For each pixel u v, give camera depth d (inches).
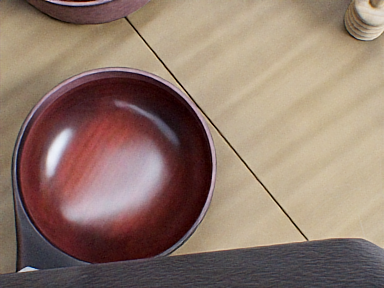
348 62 14.25
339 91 14.16
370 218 13.78
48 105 13.13
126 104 13.72
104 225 13.50
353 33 14.22
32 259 12.46
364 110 14.10
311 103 14.13
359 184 13.88
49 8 13.49
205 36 14.35
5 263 13.69
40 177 13.42
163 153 13.73
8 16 14.44
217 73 14.23
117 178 13.72
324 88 14.17
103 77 13.20
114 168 13.75
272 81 14.20
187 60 14.28
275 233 13.75
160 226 13.40
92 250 13.16
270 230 13.76
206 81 14.21
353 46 14.30
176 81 14.23
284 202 13.84
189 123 13.40
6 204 13.87
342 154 13.97
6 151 14.02
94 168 13.74
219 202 13.84
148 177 13.71
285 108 14.12
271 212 13.81
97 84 13.39
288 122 14.07
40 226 12.88
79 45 14.34
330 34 14.34
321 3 14.44
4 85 14.22
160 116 13.68
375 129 14.04
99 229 13.46
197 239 13.74
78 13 13.45
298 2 14.44
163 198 13.59
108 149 13.79
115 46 14.33
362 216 13.79
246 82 14.20
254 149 14.00
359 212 13.80
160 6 14.45
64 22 14.41
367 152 13.97
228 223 13.78
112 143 13.80
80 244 13.19
